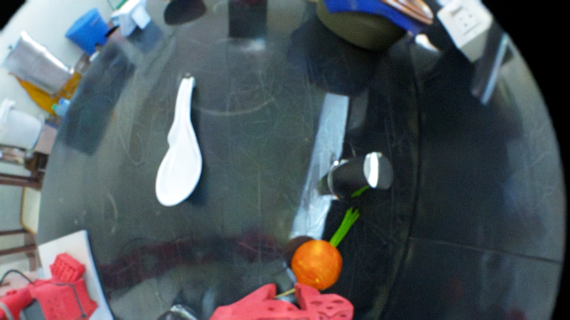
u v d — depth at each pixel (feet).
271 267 0.694
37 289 0.328
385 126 0.688
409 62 0.678
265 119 0.676
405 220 0.703
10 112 0.947
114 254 0.677
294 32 0.661
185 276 0.687
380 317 0.716
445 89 0.455
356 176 0.520
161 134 0.667
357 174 0.513
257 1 0.645
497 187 0.252
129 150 0.665
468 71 0.263
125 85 0.651
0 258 1.788
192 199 0.679
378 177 0.475
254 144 0.678
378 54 0.674
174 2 0.628
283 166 0.683
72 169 0.657
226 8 0.644
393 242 0.705
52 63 1.400
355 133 0.685
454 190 0.469
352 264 0.702
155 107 0.662
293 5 0.651
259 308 0.256
